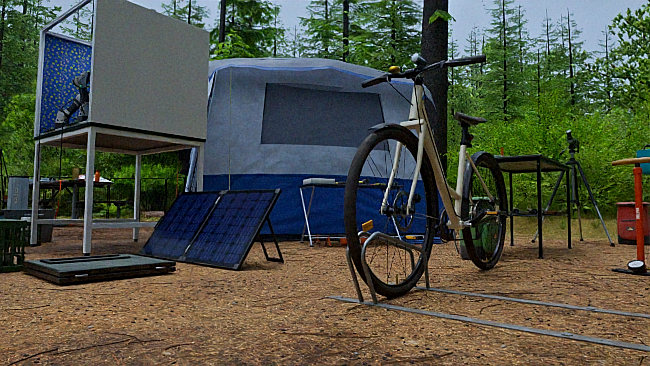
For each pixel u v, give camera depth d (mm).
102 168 13381
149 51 3287
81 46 3933
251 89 4708
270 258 2757
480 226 2886
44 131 3450
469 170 2293
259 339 1111
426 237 1909
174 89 3444
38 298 1558
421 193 5069
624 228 4278
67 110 3489
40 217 4019
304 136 4787
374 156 5004
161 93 3354
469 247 2269
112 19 3072
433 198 1939
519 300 1587
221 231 2606
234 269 2315
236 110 4616
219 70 4646
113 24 3077
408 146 1811
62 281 1809
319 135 4867
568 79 16760
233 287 1837
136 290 1739
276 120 4724
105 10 3035
